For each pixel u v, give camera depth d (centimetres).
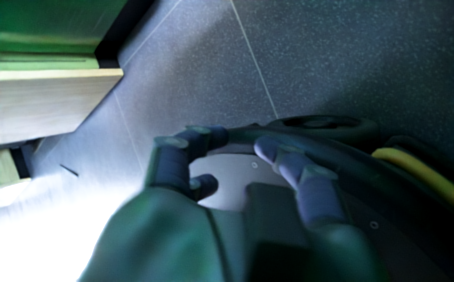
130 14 78.8
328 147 27.7
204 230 8.5
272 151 21.5
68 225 173.8
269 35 56.8
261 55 59.0
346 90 49.3
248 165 32.9
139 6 76.9
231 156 34.3
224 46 64.8
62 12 63.8
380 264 9.6
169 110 83.1
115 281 7.8
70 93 90.9
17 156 208.5
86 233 154.8
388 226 24.0
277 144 21.7
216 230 8.4
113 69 90.7
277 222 7.2
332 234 10.0
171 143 16.4
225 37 64.1
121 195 115.9
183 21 71.7
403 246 23.6
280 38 55.4
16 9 58.1
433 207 23.1
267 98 60.3
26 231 268.0
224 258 7.3
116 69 91.5
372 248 9.8
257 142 22.9
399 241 23.7
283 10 53.7
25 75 72.7
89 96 99.1
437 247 22.0
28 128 106.4
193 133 19.2
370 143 37.9
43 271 255.7
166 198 9.4
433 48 40.1
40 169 188.7
